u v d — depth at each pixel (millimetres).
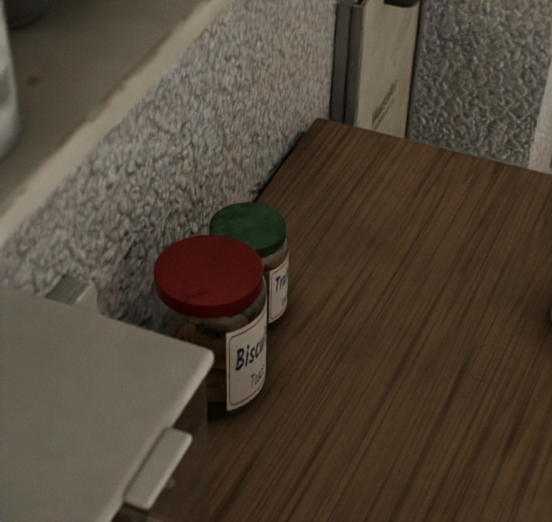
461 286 1284
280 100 1409
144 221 1125
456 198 1402
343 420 1135
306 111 1519
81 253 1017
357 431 1125
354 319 1242
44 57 552
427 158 1463
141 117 1055
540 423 1135
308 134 1499
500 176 1437
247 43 1250
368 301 1264
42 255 952
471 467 1093
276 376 1178
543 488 1076
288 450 1106
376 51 1650
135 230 1110
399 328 1233
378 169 1445
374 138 1495
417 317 1246
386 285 1283
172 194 1173
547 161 2319
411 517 1049
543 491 1073
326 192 1408
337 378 1177
